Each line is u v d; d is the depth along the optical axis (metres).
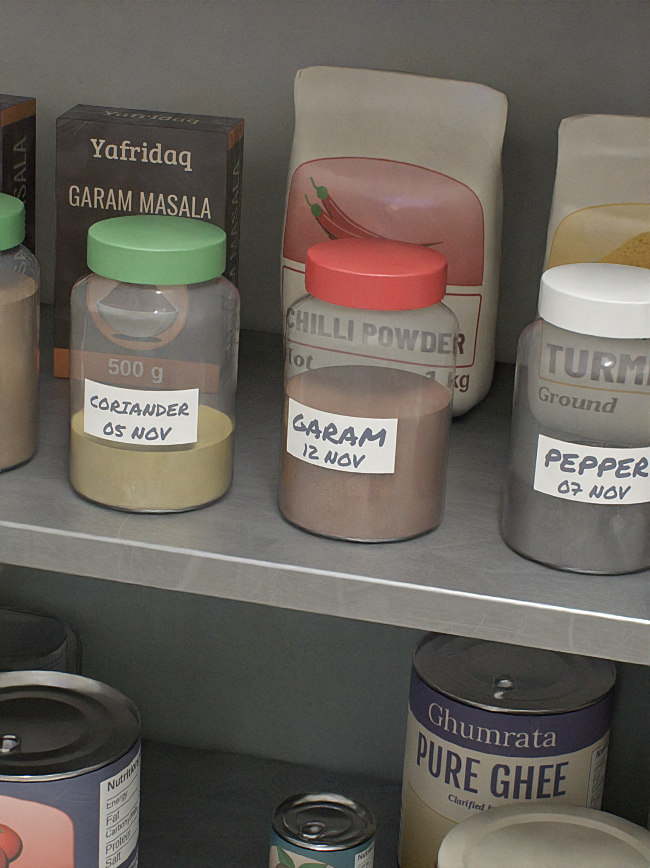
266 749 1.749
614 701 1.653
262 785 1.689
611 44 1.485
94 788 1.356
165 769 1.705
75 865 1.367
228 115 1.574
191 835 1.609
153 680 1.754
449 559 1.198
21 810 1.340
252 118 1.570
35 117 1.470
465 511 1.270
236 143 1.415
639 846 1.368
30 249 1.495
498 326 1.575
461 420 1.430
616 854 1.361
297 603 1.183
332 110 1.395
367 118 1.386
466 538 1.230
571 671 1.529
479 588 1.161
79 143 1.407
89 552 1.206
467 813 1.496
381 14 1.519
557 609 1.144
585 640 1.145
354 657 1.699
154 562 1.197
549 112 1.512
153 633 1.739
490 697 1.480
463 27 1.507
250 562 1.182
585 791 1.508
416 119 1.377
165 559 1.195
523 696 1.486
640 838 1.374
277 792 1.679
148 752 1.730
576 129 1.349
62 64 1.594
